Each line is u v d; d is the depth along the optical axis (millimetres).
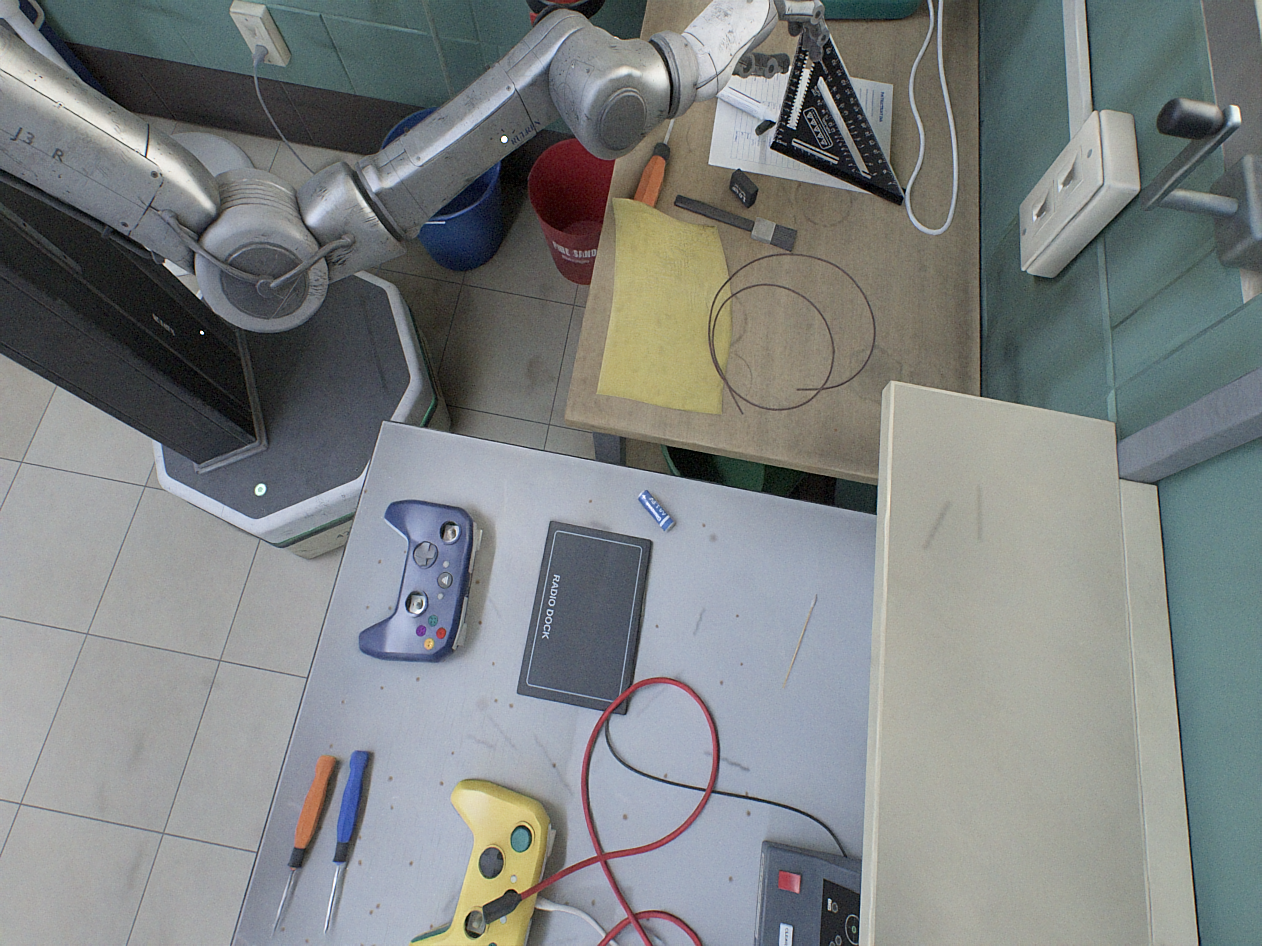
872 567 742
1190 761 414
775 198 826
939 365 765
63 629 1393
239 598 1427
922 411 472
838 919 577
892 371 761
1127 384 522
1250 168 418
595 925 624
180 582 1432
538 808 626
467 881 602
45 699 1352
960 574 438
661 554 737
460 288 1676
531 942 622
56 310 823
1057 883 386
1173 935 380
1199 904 393
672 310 769
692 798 664
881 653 421
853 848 657
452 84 1513
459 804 624
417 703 680
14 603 1405
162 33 1529
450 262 1646
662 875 643
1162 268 502
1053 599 435
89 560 1438
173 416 1085
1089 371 573
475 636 702
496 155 616
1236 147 453
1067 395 600
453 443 765
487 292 1676
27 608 1403
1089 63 647
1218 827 388
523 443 1560
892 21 923
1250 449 403
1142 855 392
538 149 1649
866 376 757
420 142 588
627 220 787
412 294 1665
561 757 670
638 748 676
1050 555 444
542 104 607
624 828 654
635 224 784
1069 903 383
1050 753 407
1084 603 436
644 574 721
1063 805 398
